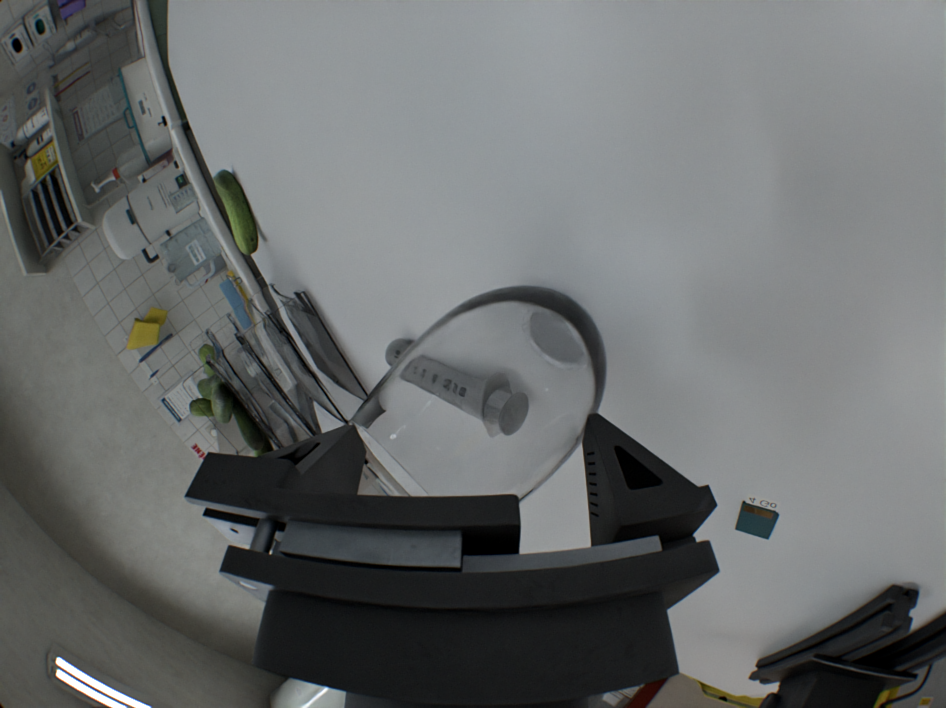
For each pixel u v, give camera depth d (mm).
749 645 223
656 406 159
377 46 131
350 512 68
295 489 80
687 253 105
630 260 124
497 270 184
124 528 1082
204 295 1313
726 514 160
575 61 87
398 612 53
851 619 91
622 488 94
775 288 86
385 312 335
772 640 186
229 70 257
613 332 153
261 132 293
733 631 231
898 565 64
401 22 113
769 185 71
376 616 52
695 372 131
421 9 102
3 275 508
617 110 90
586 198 121
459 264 204
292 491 72
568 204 128
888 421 65
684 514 83
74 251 808
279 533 74
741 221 84
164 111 646
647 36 66
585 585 52
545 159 122
